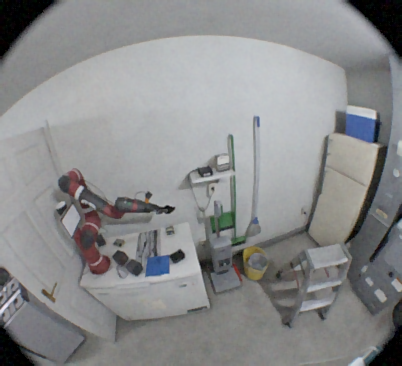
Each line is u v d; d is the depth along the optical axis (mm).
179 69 946
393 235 656
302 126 1356
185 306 1250
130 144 1131
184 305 1235
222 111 1163
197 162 1321
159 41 801
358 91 1074
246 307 1358
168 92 1015
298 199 1812
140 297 1049
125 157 1167
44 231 780
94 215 1031
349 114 1058
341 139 1189
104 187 1232
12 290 546
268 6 406
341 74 1108
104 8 290
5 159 462
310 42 732
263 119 1255
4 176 458
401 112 425
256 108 1198
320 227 1754
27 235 603
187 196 1449
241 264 1878
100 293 955
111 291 958
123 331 1159
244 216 1716
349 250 1251
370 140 908
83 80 795
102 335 916
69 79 747
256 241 1981
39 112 767
